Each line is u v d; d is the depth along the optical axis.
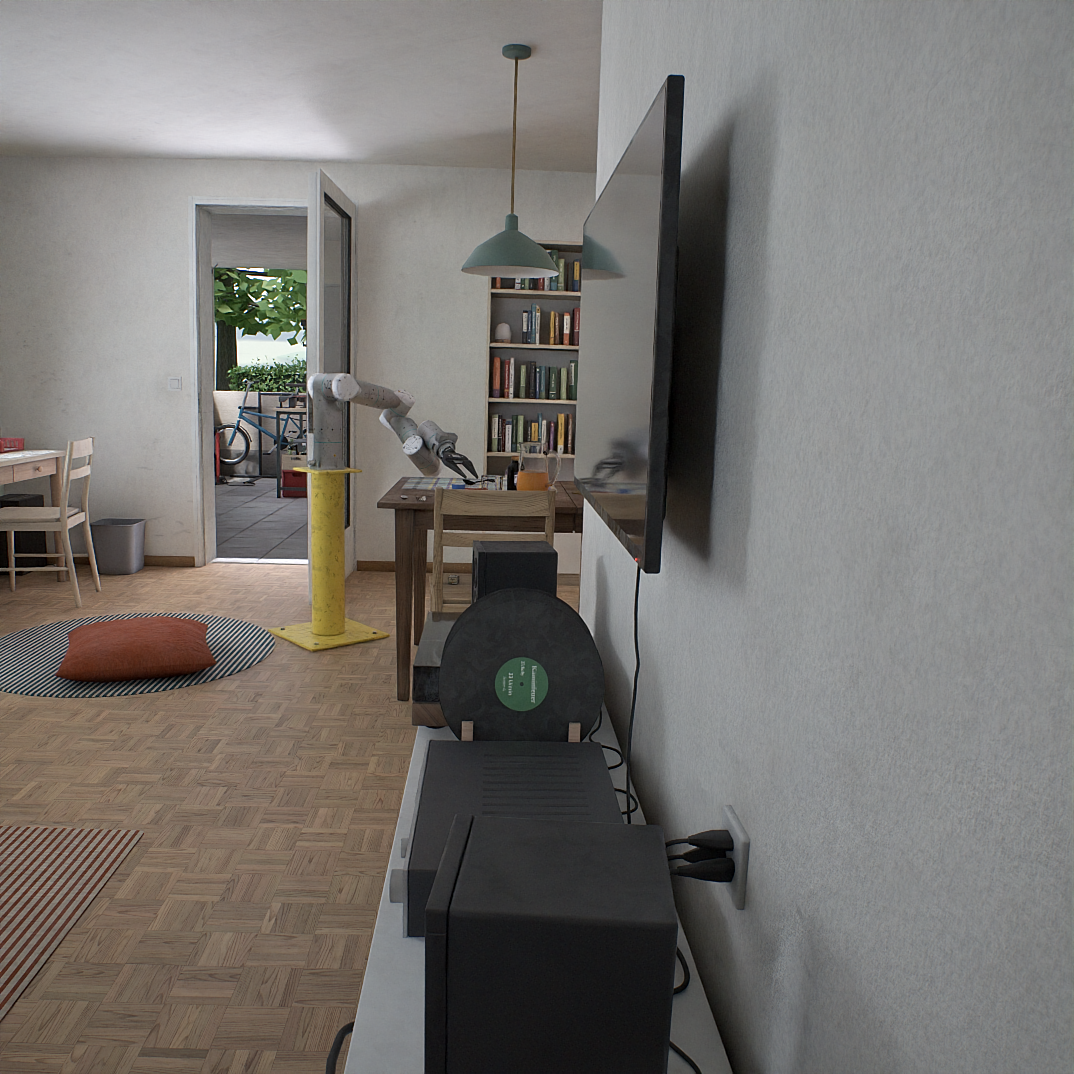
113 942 1.864
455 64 3.584
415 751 1.731
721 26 1.166
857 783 0.690
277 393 10.607
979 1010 0.503
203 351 5.550
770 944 0.884
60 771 2.668
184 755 2.828
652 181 1.072
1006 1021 0.475
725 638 1.093
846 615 0.723
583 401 1.842
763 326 0.966
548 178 5.369
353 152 5.047
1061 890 0.435
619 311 1.338
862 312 0.703
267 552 6.193
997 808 0.496
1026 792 0.469
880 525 0.663
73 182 5.236
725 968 1.044
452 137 4.685
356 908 2.038
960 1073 0.519
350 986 1.766
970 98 0.538
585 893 0.747
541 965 0.718
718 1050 0.954
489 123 4.410
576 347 5.218
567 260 5.429
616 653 2.015
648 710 1.599
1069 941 0.426
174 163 5.249
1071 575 0.438
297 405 9.727
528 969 0.719
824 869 0.751
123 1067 1.514
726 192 1.131
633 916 0.716
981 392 0.525
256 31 3.264
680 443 1.383
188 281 5.362
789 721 0.852
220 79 3.813
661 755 1.470
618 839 0.840
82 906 1.977
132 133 4.694
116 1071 1.504
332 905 2.045
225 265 10.355
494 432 5.298
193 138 4.790
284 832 2.371
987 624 0.514
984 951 0.501
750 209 1.022
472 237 5.404
